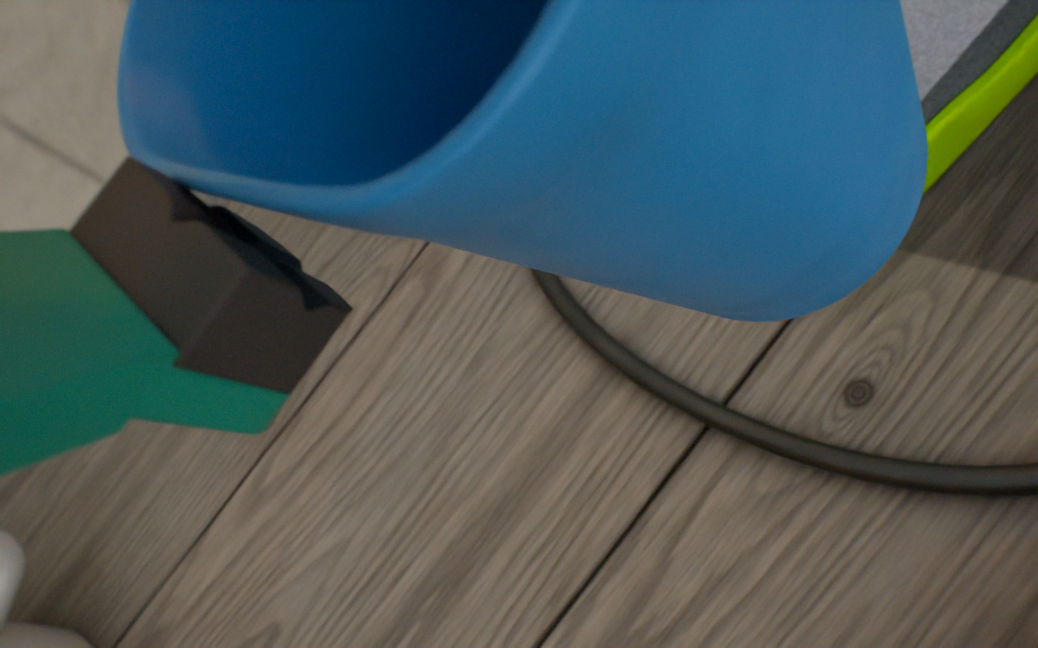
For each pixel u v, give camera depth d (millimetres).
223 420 62
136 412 54
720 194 64
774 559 238
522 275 324
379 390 338
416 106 104
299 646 308
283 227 413
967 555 215
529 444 293
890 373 242
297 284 65
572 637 258
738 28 53
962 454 225
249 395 63
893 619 218
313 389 360
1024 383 224
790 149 68
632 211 59
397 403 330
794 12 59
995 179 249
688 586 247
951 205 253
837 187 82
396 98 101
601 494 272
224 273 55
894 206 102
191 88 81
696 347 276
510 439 298
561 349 302
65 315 53
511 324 318
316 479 336
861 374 246
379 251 371
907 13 238
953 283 243
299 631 310
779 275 92
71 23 383
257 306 57
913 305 247
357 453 330
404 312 348
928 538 221
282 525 335
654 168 55
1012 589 208
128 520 384
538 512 281
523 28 114
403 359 338
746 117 59
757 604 235
